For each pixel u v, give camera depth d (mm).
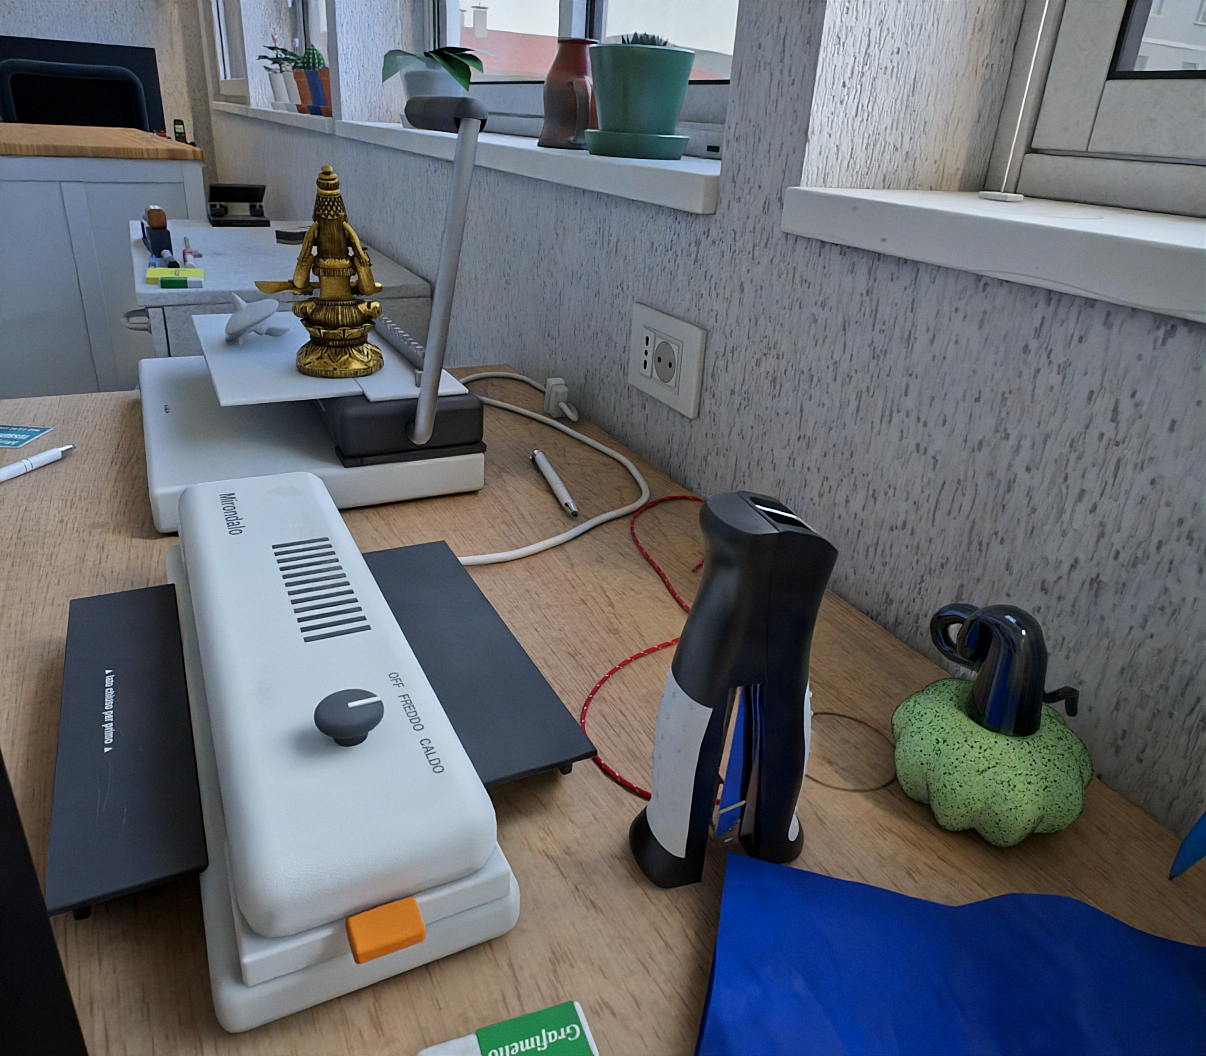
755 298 664
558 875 369
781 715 343
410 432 663
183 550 525
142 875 321
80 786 360
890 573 577
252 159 3181
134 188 2225
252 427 732
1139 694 434
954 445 515
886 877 379
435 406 649
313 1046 297
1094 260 408
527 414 921
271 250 1584
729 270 688
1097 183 597
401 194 1493
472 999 316
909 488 551
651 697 487
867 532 591
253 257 1504
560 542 652
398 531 659
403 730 340
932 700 421
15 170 2075
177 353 1250
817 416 620
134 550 608
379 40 1785
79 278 2229
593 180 838
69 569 579
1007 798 379
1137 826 417
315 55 2280
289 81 2432
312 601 423
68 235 2185
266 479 555
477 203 1170
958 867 386
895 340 544
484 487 745
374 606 424
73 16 4000
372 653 386
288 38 2992
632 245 818
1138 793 442
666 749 350
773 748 349
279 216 2784
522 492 740
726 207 680
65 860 325
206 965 322
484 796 316
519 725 412
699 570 630
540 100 1371
